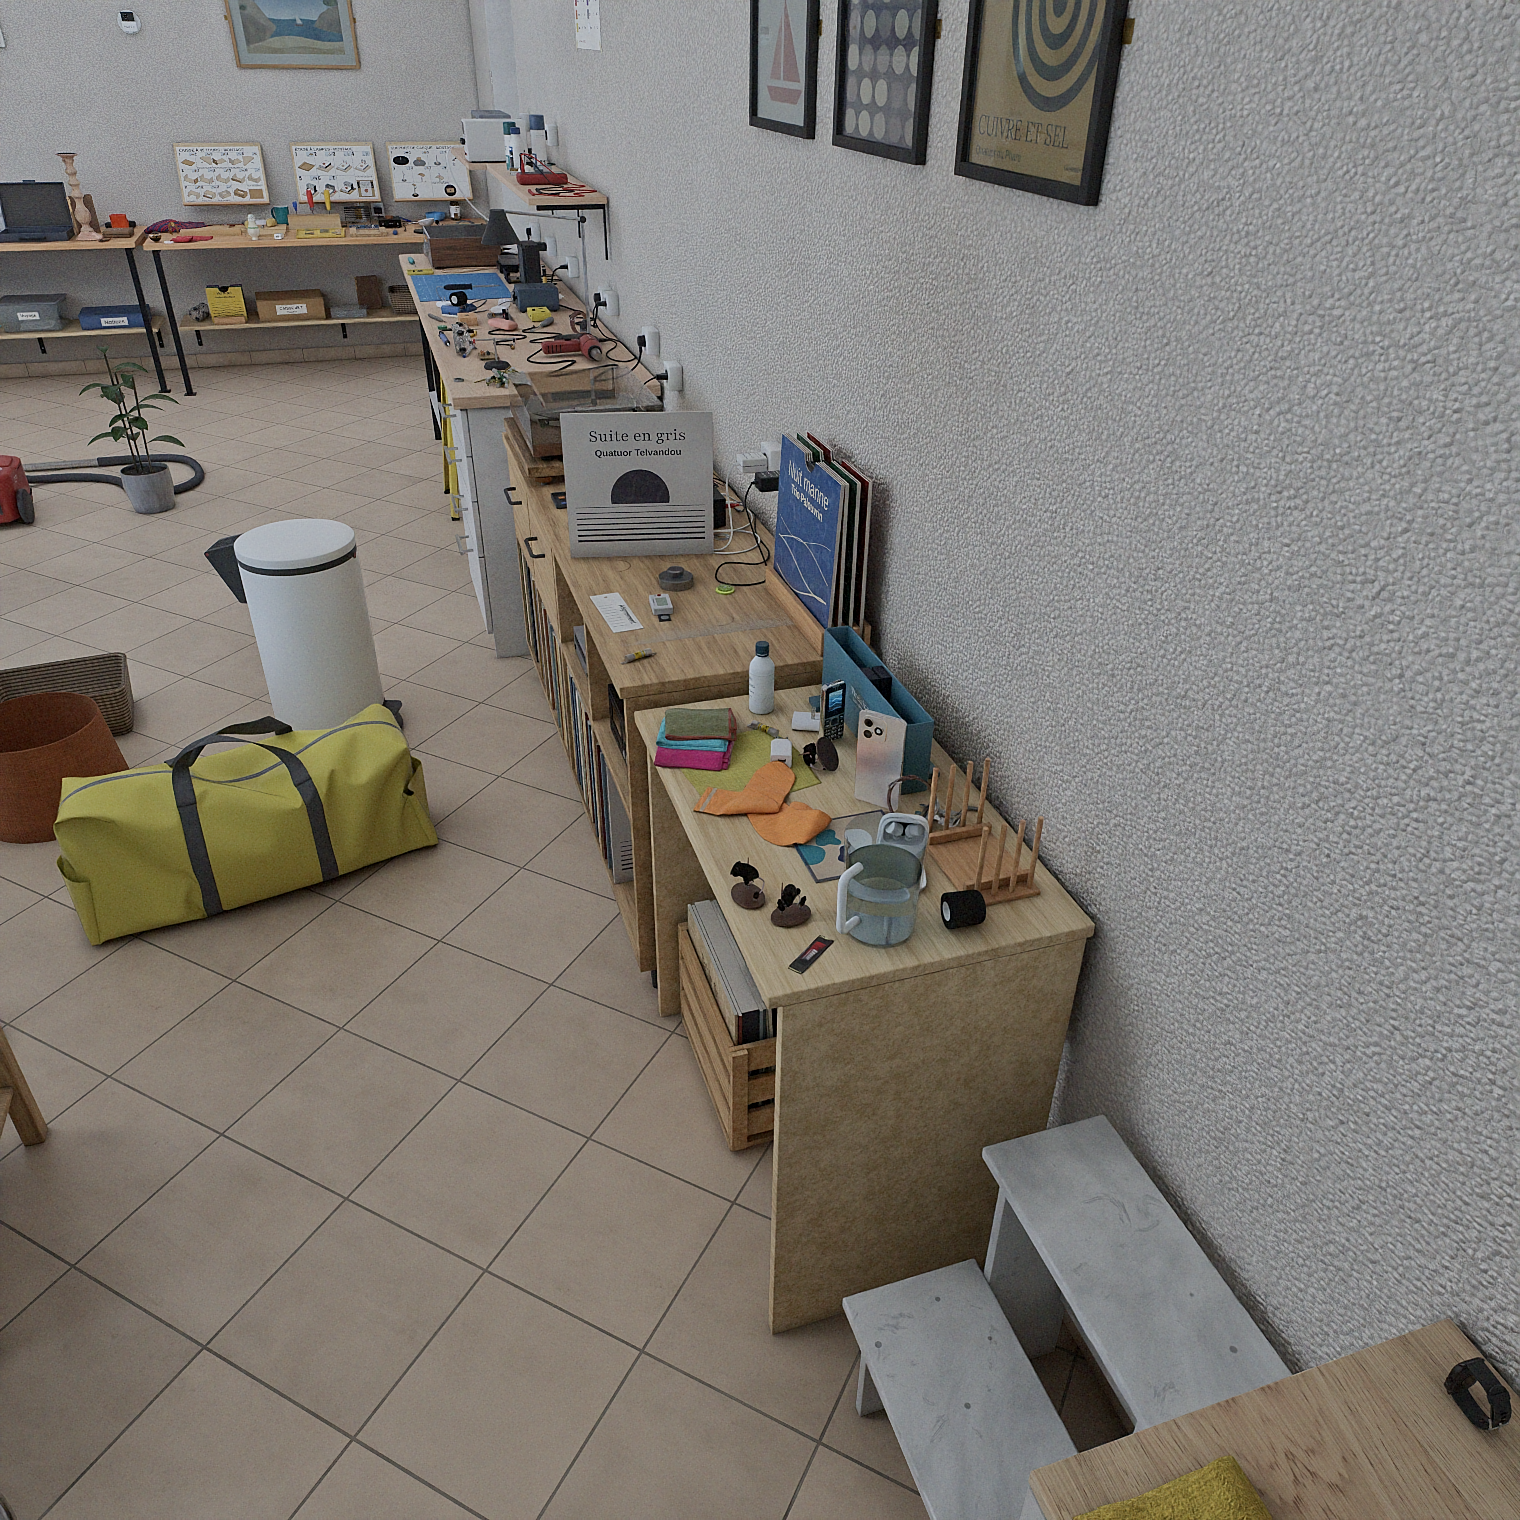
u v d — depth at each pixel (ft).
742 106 8.142
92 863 8.301
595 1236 6.582
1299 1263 4.316
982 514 5.745
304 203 21.540
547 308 14.312
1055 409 4.985
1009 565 5.568
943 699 6.505
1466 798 3.299
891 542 6.853
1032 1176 5.014
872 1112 5.409
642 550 8.409
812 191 7.174
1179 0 3.896
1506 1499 3.163
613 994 8.232
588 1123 7.259
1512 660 3.093
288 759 8.826
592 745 8.613
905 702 6.201
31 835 9.577
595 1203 6.767
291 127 21.343
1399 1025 3.669
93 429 19.264
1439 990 3.497
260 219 21.680
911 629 6.773
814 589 7.212
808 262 7.417
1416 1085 3.641
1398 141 3.180
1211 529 4.152
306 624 10.121
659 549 8.421
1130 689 4.777
